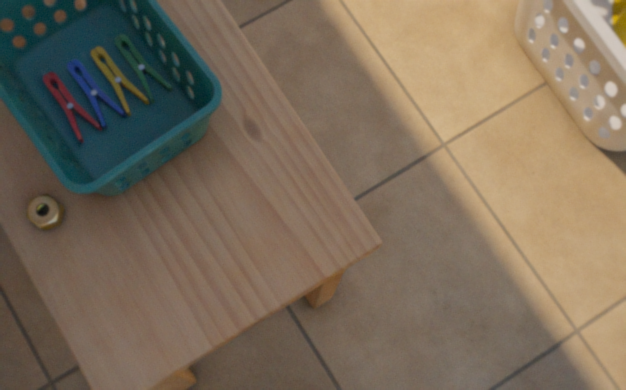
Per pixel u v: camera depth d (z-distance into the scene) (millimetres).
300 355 1063
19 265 1087
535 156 1150
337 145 1147
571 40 1025
